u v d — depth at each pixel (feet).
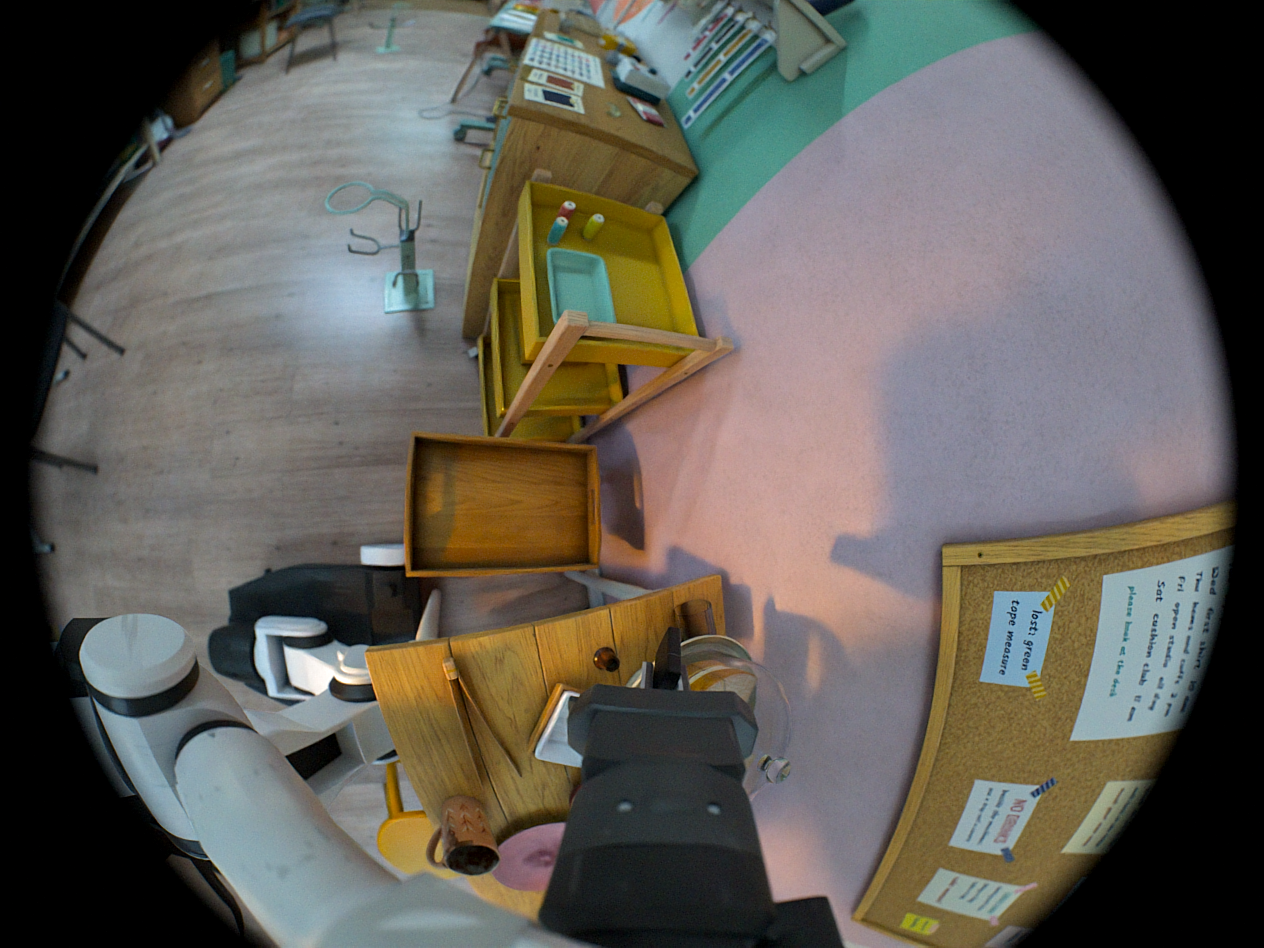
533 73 1.237
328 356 2.780
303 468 2.554
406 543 1.775
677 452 2.463
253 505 2.167
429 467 2.059
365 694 1.216
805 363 1.510
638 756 0.420
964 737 0.710
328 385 2.773
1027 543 0.642
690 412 2.309
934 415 0.997
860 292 1.191
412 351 3.335
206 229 1.451
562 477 2.553
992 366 0.759
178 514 1.521
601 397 3.022
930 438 1.021
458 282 3.697
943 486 0.983
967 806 0.548
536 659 1.382
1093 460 0.435
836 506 1.424
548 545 2.417
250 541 2.094
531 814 1.169
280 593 1.897
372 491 2.956
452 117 3.723
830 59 0.781
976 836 0.419
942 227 0.779
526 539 2.340
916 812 0.750
